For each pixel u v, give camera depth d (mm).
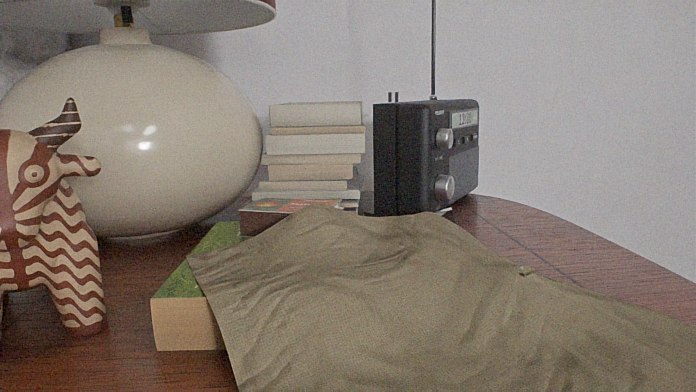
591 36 1083
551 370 298
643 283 428
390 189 649
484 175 1113
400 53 1029
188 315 330
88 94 478
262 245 418
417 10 1016
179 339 333
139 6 615
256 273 366
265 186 630
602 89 1113
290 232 424
